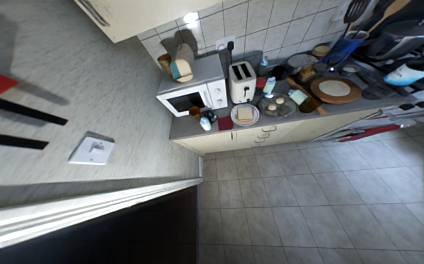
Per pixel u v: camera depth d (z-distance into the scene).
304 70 0.625
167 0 0.307
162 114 0.710
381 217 0.840
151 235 1.140
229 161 1.357
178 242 1.056
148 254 1.062
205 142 0.890
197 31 0.603
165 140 0.691
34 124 0.227
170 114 0.817
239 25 0.594
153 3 0.310
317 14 0.578
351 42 0.579
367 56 0.650
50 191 0.232
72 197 0.252
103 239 1.230
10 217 0.180
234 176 1.251
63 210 0.237
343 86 0.555
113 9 0.315
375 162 1.020
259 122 0.605
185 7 0.323
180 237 1.073
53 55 0.272
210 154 1.471
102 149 0.331
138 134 0.489
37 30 0.254
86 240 1.268
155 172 0.552
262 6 0.532
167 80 0.629
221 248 0.962
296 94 0.586
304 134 0.916
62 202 0.234
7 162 0.193
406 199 0.858
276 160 1.234
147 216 1.248
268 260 0.862
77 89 0.307
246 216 1.037
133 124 0.472
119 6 0.310
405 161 0.975
